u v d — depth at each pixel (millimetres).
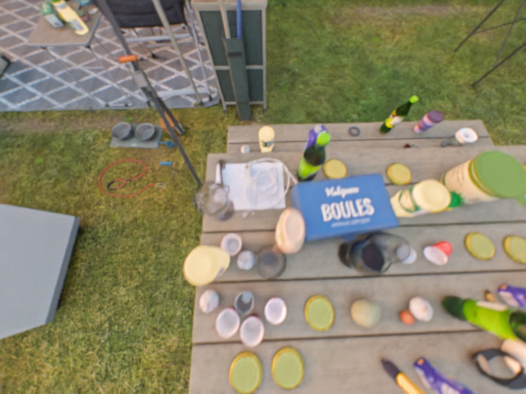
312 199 473
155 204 1311
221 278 493
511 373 432
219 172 596
